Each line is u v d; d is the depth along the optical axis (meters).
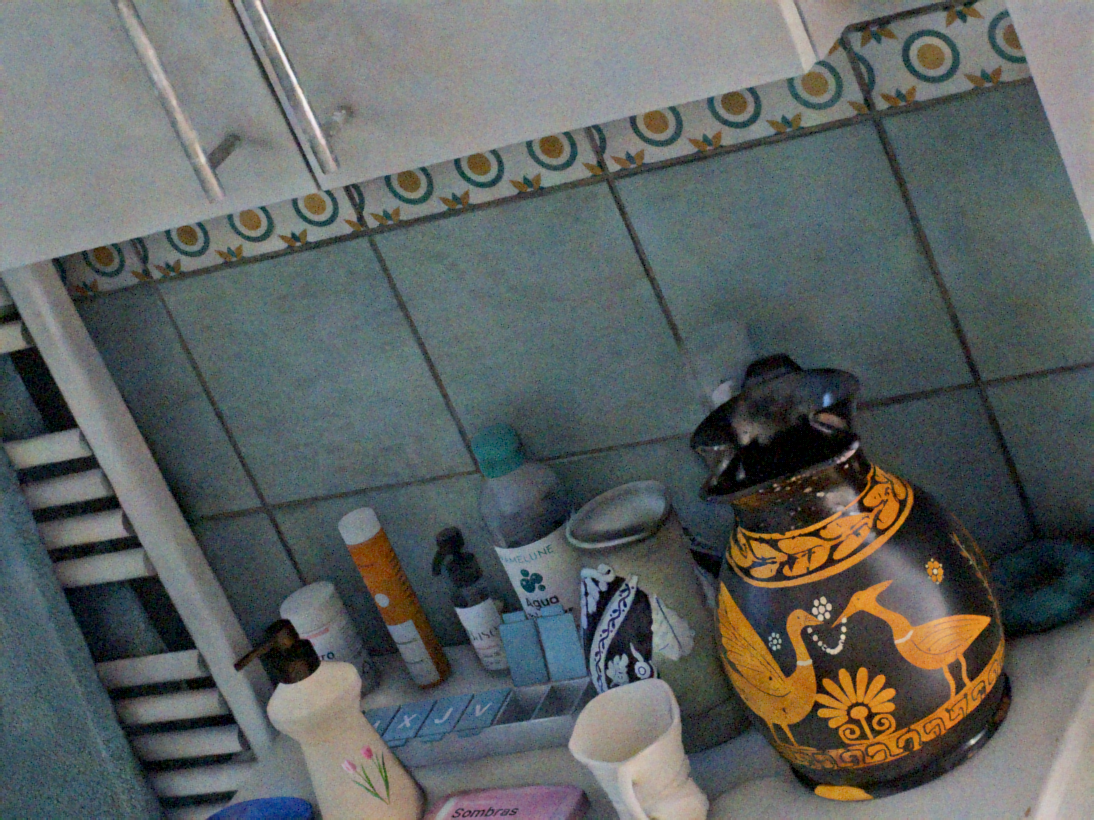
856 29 1.774
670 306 1.940
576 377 2.005
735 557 1.754
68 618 2.171
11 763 2.329
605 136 1.887
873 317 1.881
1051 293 1.818
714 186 1.875
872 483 1.735
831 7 1.604
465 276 1.995
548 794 1.903
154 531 2.146
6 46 1.780
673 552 1.861
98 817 2.324
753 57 1.575
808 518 1.713
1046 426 1.873
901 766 1.748
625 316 1.960
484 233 1.969
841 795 1.775
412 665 2.130
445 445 2.085
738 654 1.750
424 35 1.653
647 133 1.873
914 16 1.752
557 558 2.014
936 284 1.848
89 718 2.203
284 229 2.036
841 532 1.713
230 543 2.225
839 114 1.809
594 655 1.883
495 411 2.050
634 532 1.919
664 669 1.858
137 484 2.130
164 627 2.306
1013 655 1.844
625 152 1.888
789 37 1.560
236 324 2.102
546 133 1.656
